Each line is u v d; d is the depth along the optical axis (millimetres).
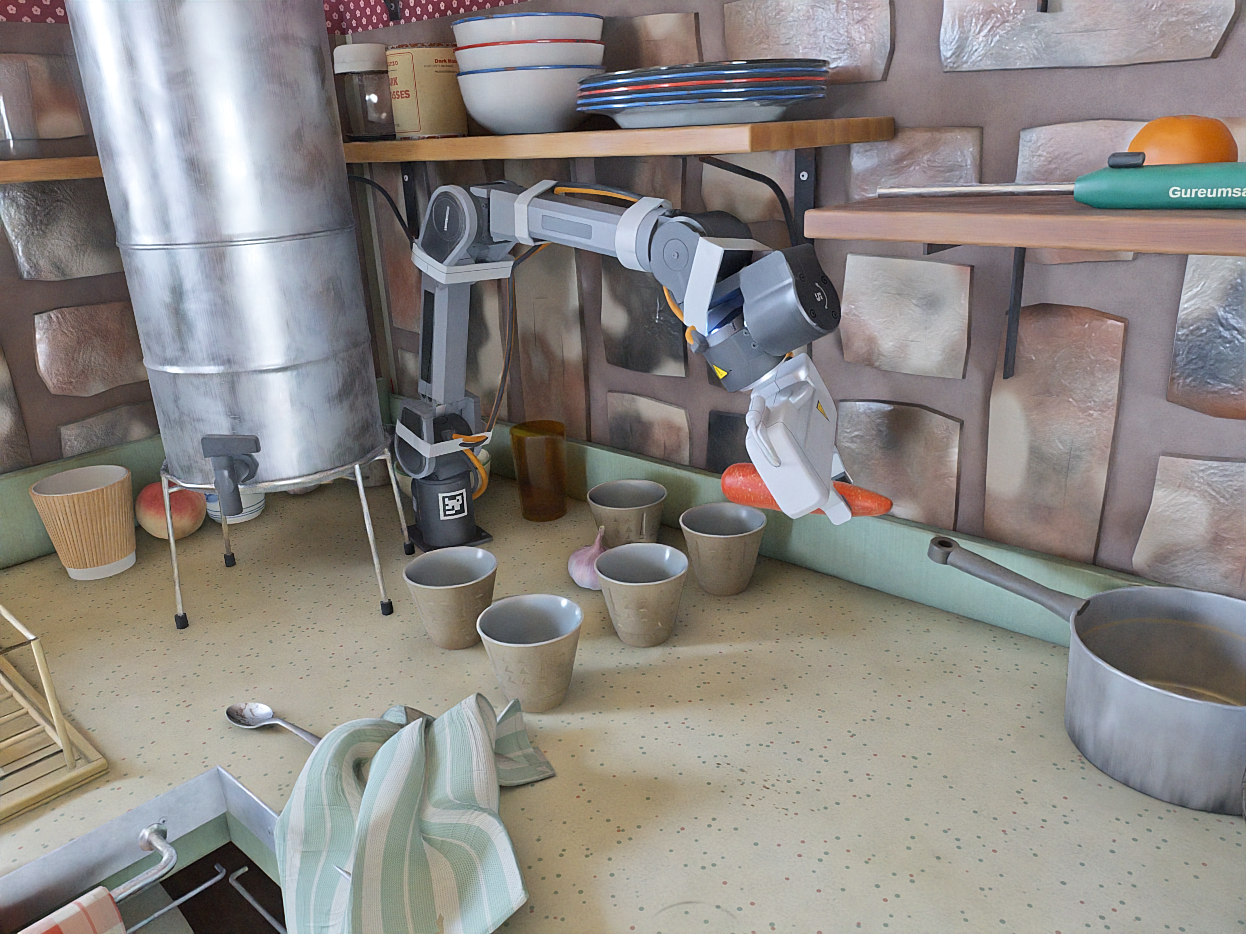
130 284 862
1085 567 825
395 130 1096
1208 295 714
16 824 695
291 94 816
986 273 827
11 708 835
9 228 1078
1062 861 612
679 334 1073
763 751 733
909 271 868
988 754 717
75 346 1151
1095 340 776
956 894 590
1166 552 785
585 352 1190
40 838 679
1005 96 776
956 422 879
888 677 821
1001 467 860
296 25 812
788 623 917
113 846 696
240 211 812
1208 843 621
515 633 829
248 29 778
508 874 595
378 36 1291
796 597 966
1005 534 878
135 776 742
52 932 624
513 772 715
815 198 918
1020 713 763
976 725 751
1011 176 791
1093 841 627
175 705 834
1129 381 774
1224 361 719
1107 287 765
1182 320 731
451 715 675
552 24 874
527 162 1156
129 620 989
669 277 773
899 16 815
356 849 596
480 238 928
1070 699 721
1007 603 878
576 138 792
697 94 728
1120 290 759
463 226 907
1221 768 630
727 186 977
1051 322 796
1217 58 674
